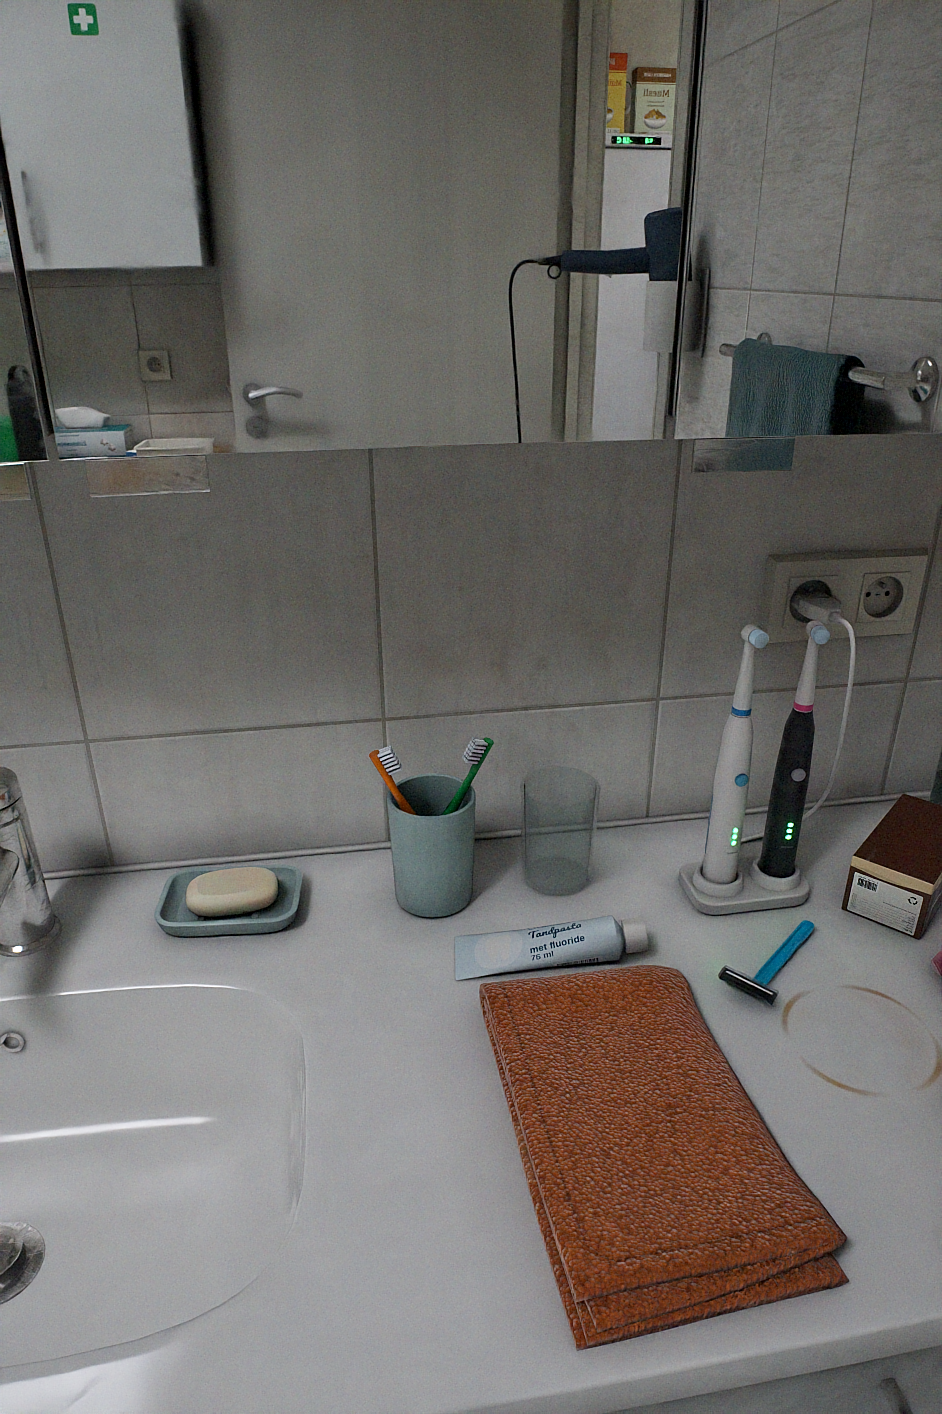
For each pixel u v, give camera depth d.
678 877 0.813
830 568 0.809
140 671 0.758
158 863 0.833
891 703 0.893
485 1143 0.570
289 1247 0.509
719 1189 0.516
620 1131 0.553
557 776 0.867
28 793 0.788
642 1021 0.633
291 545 0.734
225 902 0.748
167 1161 0.702
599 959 0.707
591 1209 0.503
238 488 0.709
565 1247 0.483
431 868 0.744
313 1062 0.631
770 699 0.868
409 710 0.813
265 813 0.834
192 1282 0.616
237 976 0.707
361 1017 0.668
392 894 0.800
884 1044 0.641
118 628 0.740
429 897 0.758
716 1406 0.491
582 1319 0.460
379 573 0.756
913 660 0.876
